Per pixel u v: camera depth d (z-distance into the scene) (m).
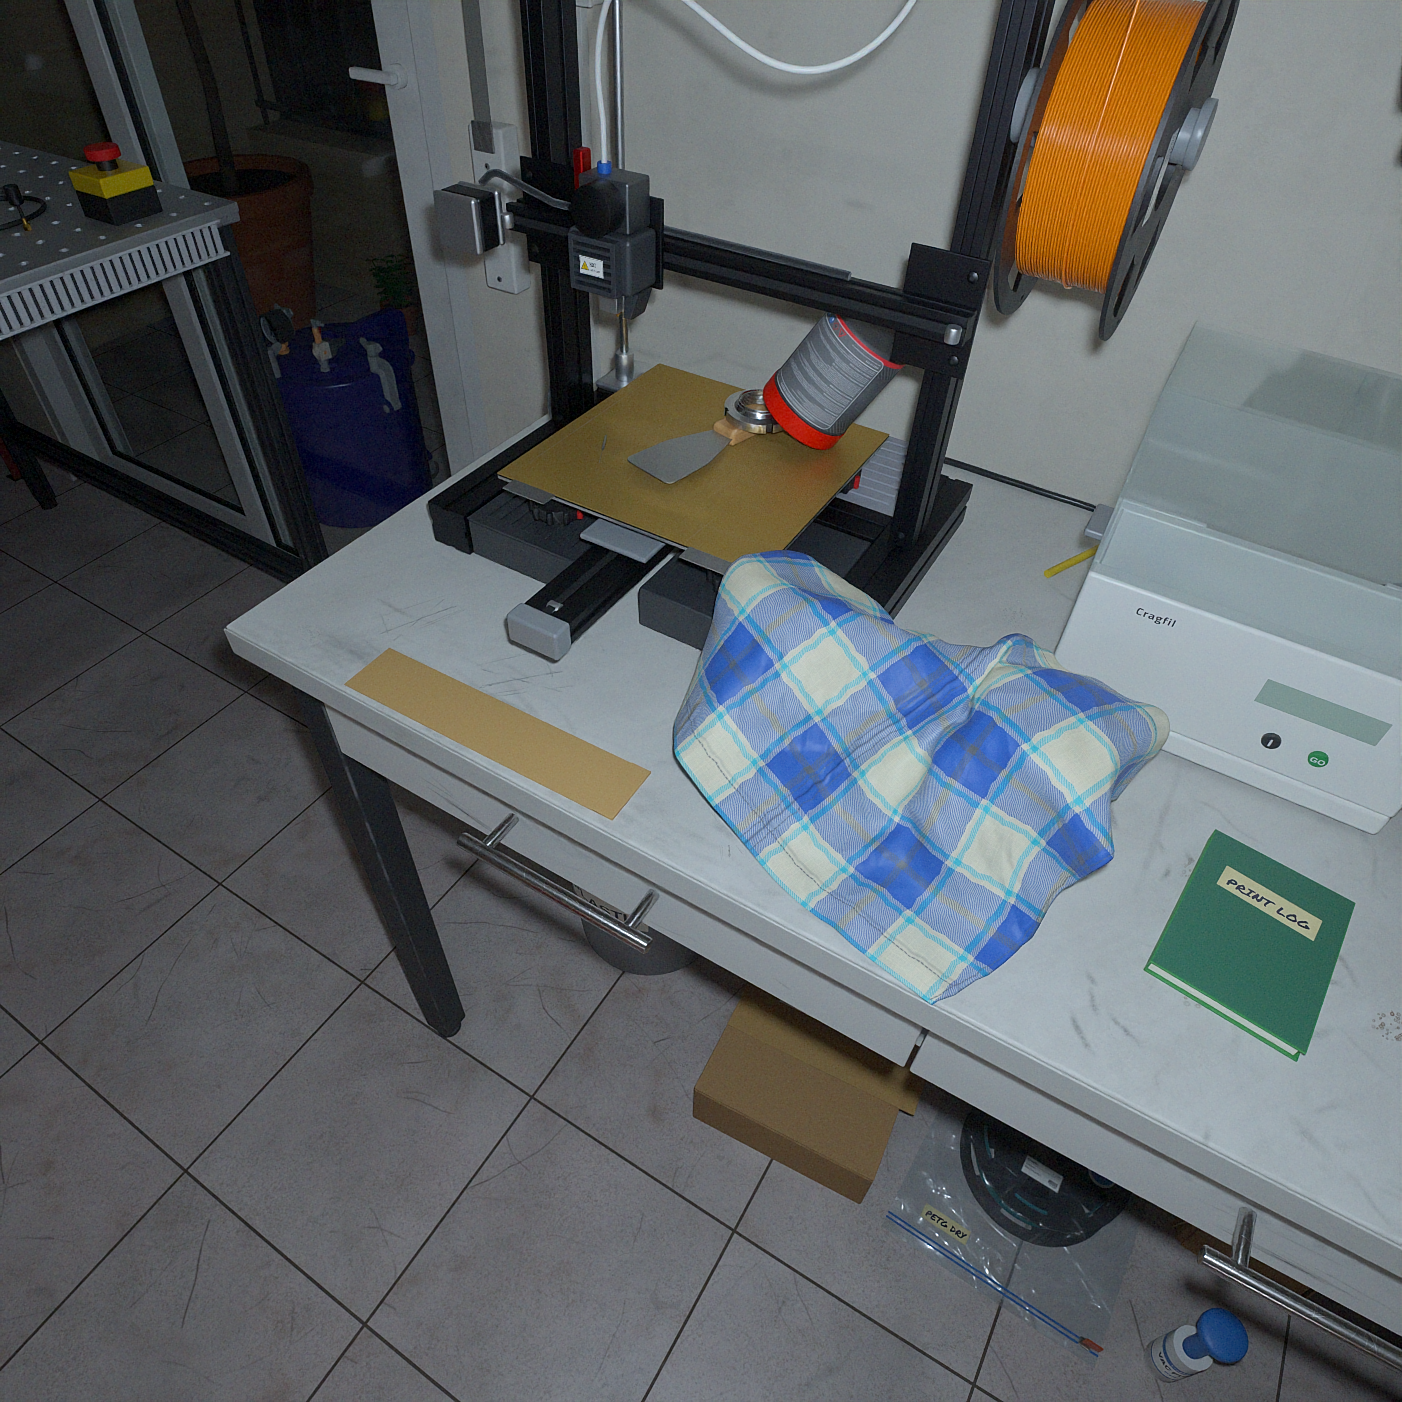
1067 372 0.844
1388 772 0.567
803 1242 1.079
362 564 0.776
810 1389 0.975
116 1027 1.231
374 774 0.862
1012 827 0.542
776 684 0.579
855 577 0.708
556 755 0.632
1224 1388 0.981
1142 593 0.584
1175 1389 0.980
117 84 1.290
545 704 0.667
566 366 0.805
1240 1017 0.504
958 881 0.547
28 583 1.895
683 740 0.583
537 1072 1.213
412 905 1.012
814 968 0.555
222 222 1.160
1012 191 0.468
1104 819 0.499
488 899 1.399
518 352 1.186
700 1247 1.071
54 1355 0.963
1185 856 0.589
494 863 0.665
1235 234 0.709
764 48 0.807
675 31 0.837
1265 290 0.721
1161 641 0.597
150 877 1.402
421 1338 0.995
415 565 0.778
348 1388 0.959
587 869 0.688
